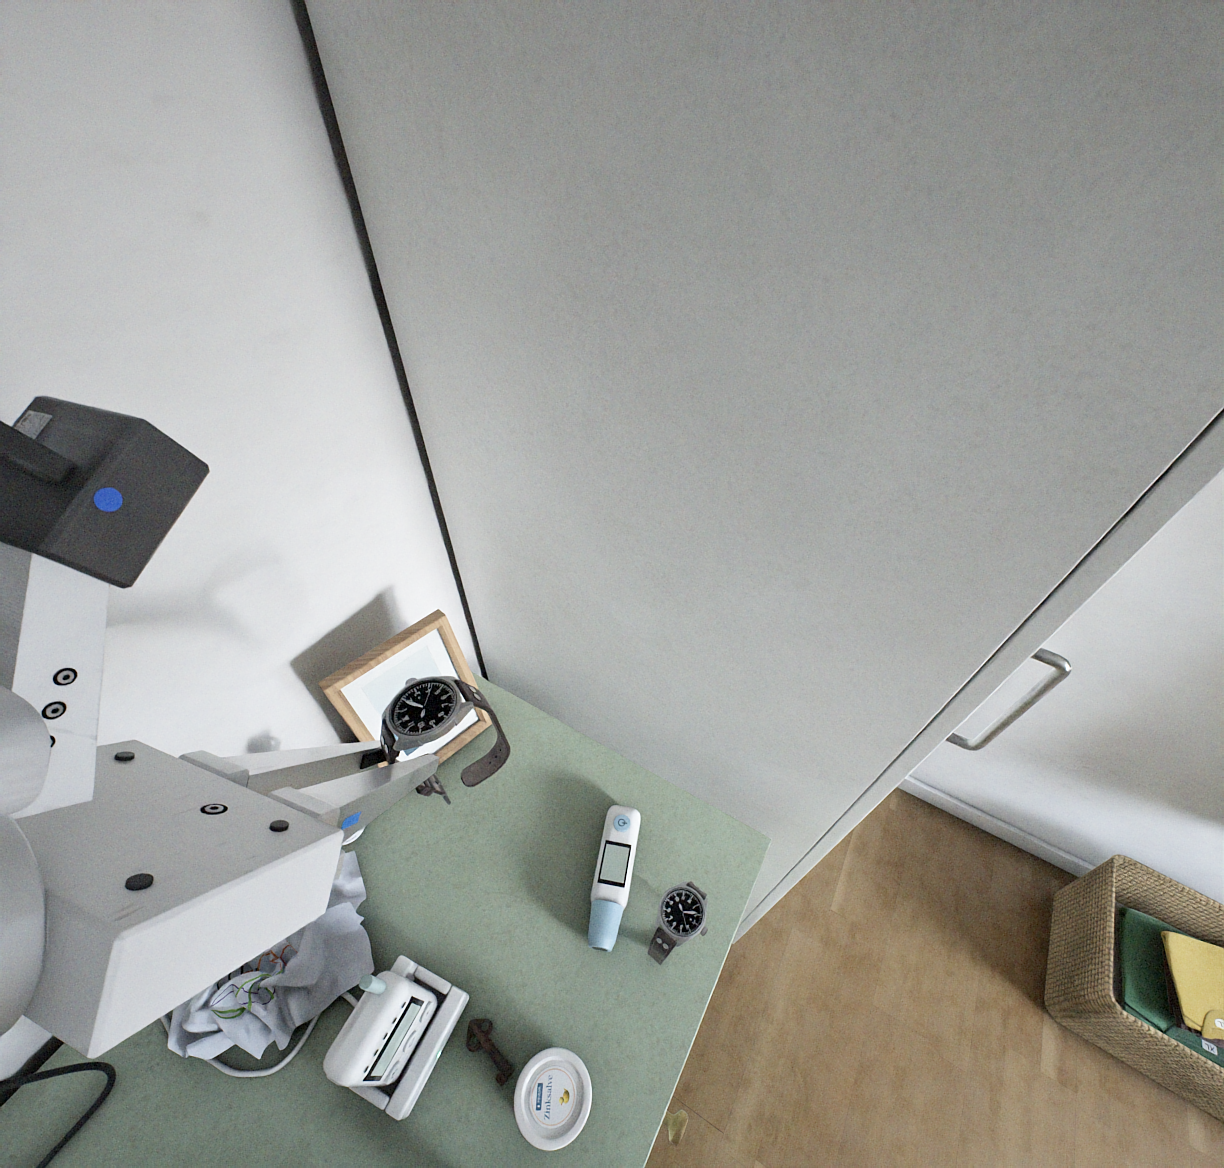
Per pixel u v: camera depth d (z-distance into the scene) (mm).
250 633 488
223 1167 431
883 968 1232
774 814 700
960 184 238
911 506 344
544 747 670
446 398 494
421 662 583
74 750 158
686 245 310
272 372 414
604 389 402
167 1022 482
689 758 716
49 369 308
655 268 327
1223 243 213
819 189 264
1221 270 217
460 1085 469
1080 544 309
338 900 552
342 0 316
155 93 300
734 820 625
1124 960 1138
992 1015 1186
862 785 564
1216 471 260
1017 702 434
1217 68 188
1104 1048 1150
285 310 404
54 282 296
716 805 768
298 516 483
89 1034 139
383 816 608
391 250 416
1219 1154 1062
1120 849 1266
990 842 1424
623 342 369
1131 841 1234
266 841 191
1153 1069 1092
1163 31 189
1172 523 800
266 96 343
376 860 579
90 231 300
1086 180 220
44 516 136
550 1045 489
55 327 303
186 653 444
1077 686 1049
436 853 586
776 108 252
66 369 314
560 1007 507
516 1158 442
